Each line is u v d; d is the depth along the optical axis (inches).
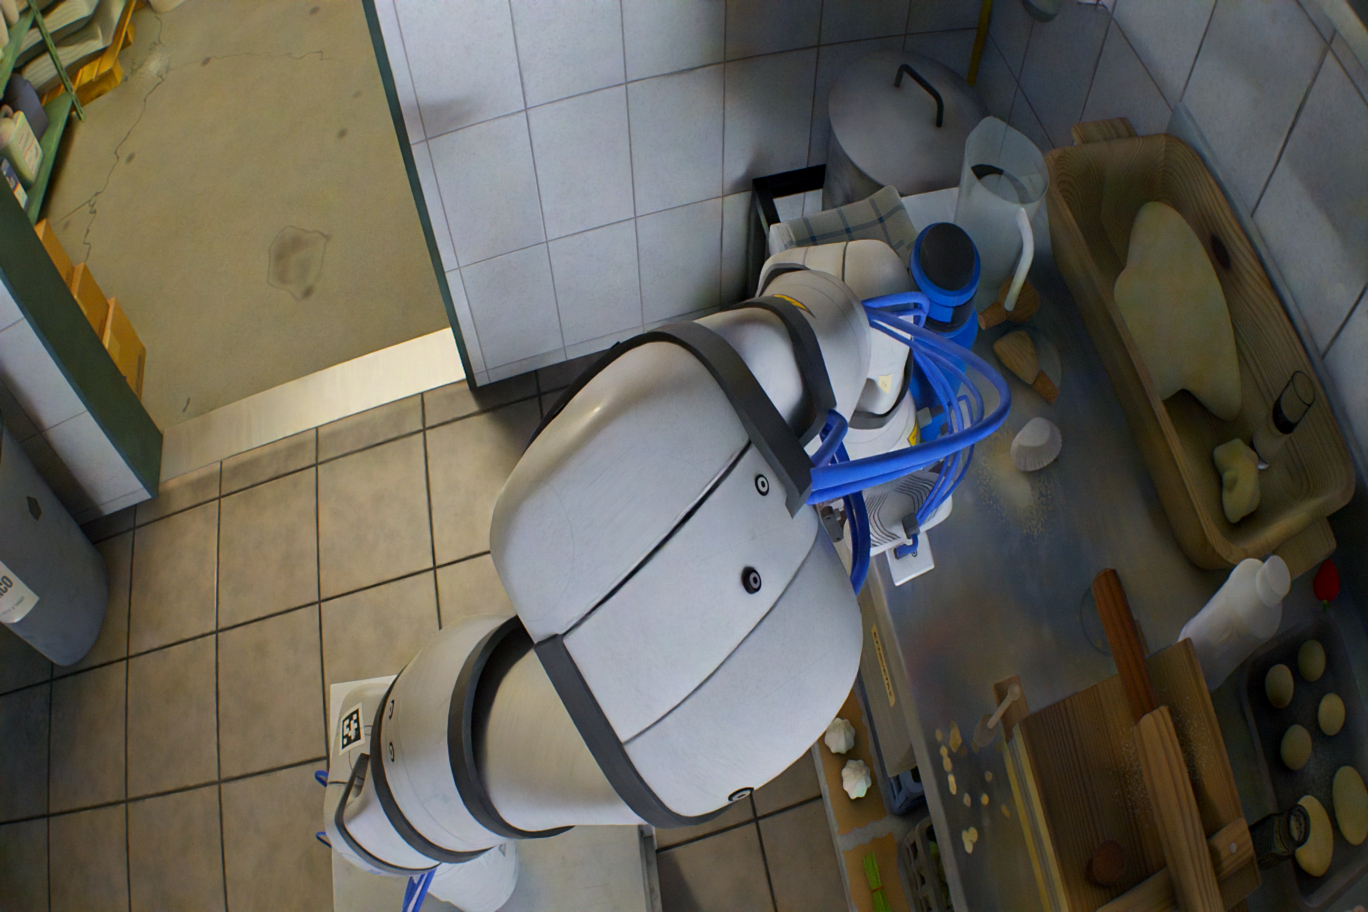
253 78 103.49
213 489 77.49
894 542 25.99
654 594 8.96
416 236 89.47
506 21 54.33
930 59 57.33
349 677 69.99
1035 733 29.36
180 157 98.05
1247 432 37.12
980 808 31.36
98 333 74.37
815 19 60.84
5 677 68.77
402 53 53.46
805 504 10.18
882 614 35.42
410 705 15.21
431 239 66.29
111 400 69.00
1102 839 27.63
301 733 67.91
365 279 87.33
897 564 26.79
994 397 38.74
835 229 42.37
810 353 14.27
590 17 56.06
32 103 91.96
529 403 80.57
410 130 58.33
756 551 9.24
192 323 86.15
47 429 64.84
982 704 33.02
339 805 20.48
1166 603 34.43
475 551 74.64
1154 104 45.60
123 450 70.62
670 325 10.31
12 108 88.52
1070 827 27.89
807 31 61.52
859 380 16.87
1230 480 34.01
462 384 81.59
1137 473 37.07
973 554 35.63
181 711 68.31
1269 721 31.86
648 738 9.34
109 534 75.57
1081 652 33.72
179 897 61.50
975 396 14.59
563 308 77.02
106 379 68.32
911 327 17.88
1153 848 27.32
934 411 26.98
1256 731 30.85
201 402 81.74
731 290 81.47
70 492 71.92
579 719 9.85
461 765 13.64
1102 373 39.31
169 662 70.17
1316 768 30.75
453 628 15.85
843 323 16.49
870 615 37.73
